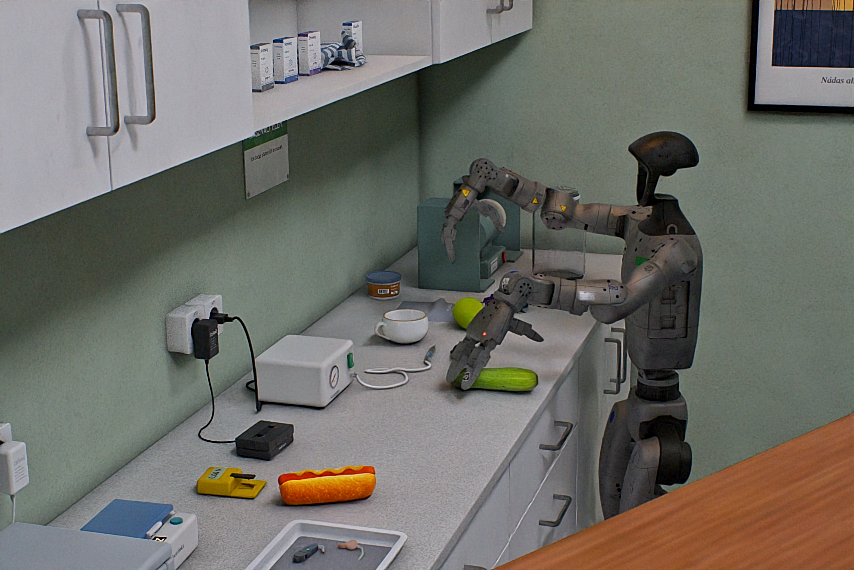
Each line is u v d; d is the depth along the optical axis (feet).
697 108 11.537
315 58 8.328
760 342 11.878
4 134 4.647
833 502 3.975
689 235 9.261
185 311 8.061
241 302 8.981
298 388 8.433
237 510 7.070
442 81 12.126
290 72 7.985
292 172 9.637
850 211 11.382
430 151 12.320
